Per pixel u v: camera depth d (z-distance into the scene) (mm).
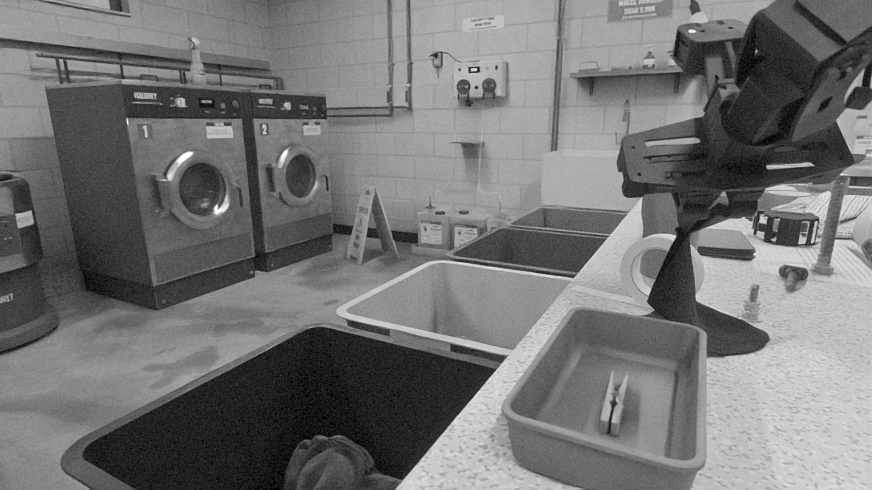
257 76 4586
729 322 485
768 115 297
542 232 1580
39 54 3144
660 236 533
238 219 3412
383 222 4025
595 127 3614
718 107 343
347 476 724
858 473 293
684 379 391
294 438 831
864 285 624
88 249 3189
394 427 814
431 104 4211
